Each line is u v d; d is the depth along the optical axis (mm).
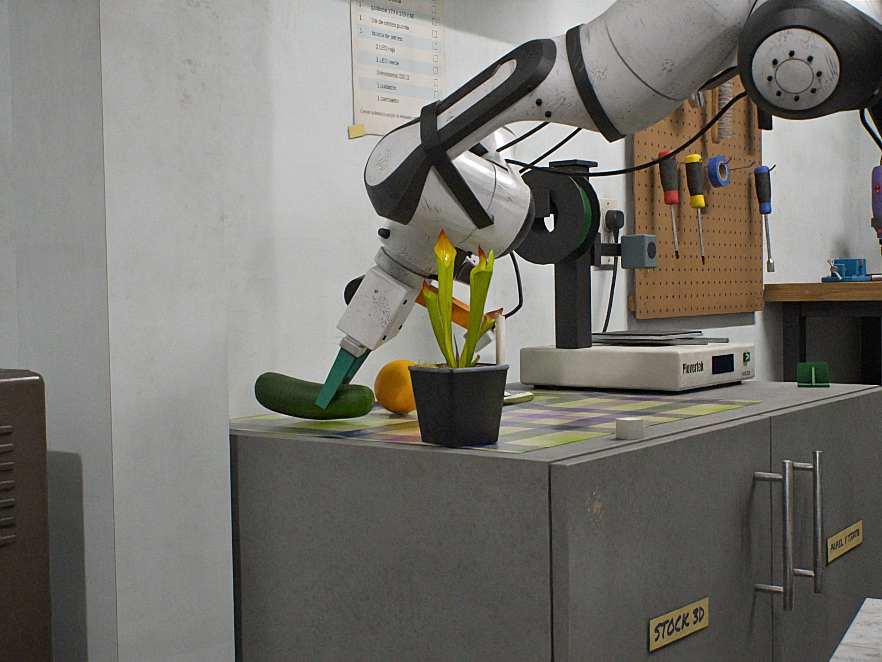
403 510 1185
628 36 1064
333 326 1636
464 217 1232
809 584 1523
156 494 1214
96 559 1193
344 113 1651
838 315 2703
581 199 1702
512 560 1108
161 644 1220
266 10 1535
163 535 1221
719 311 2535
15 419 1066
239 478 1326
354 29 1663
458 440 1172
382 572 1205
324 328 1622
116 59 1172
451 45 1838
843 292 2633
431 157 1179
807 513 1516
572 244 1715
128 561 1187
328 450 1243
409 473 1179
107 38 1164
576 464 1082
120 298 1178
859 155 3255
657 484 1203
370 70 1690
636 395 1699
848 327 3204
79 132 1182
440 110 1184
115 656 1180
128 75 1183
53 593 1239
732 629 1344
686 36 1041
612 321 2226
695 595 1271
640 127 1127
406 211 1217
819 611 1550
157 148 1212
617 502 1140
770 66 965
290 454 1277
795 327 2759
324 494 1249
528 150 2005
